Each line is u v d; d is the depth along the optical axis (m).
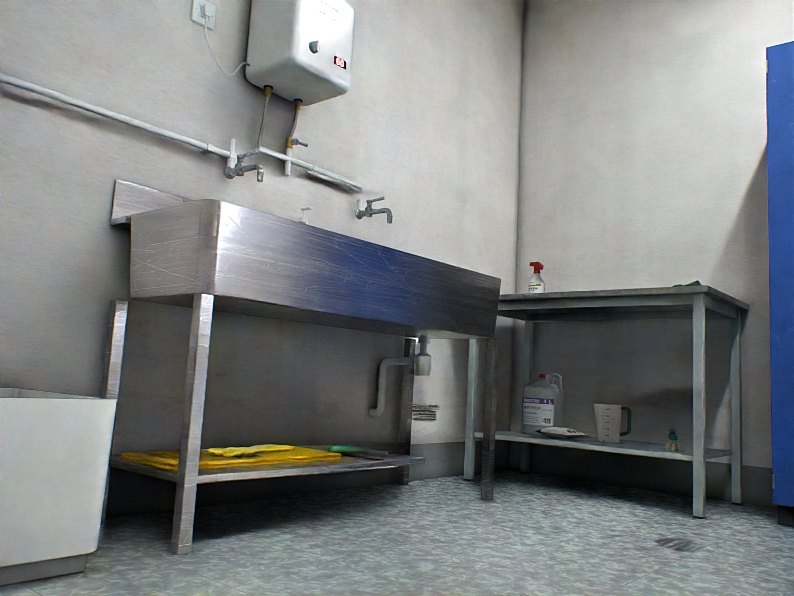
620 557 1.834
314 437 2.612
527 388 3.301
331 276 2.029
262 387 2.434
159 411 2.127
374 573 1.552
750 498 2.907
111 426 1.479
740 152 3.119
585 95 3.666
